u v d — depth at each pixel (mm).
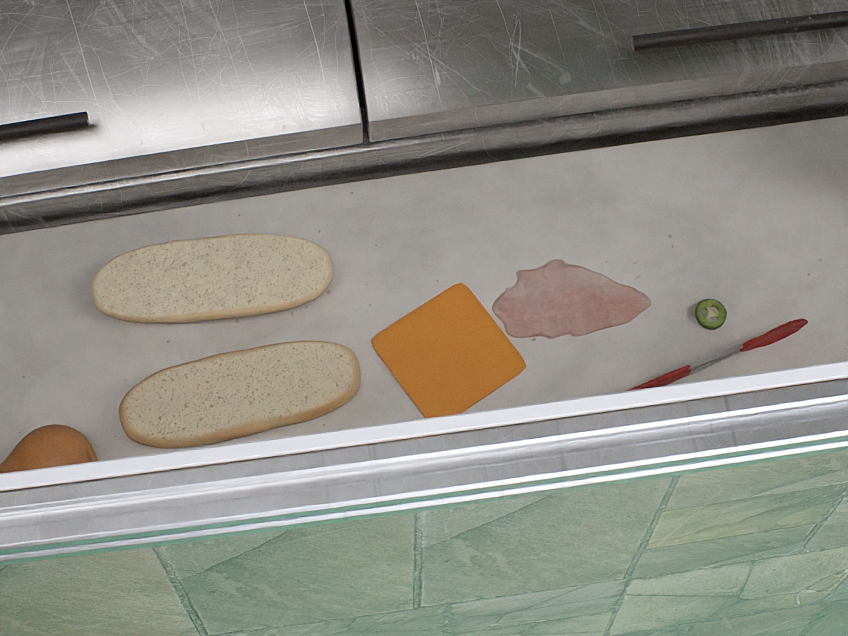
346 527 632
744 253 1270
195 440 1192
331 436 546
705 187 1291
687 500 668
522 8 1238
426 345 1236
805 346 1242
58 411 1217
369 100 1233
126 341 1239
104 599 682
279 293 1227
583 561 736
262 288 1227
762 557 784
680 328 1246
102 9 1234
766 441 547
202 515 536
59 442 1143
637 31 1245
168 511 536
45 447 1137
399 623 798
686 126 1308
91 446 1207
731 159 1301
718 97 1285
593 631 885
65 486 539
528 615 823
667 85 1255
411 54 1232
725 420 554
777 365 1236
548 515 658
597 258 1267
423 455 545
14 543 531
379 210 1281
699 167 1298
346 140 1255
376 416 1218
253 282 1229
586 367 1234
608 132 1297
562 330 1245
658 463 546
